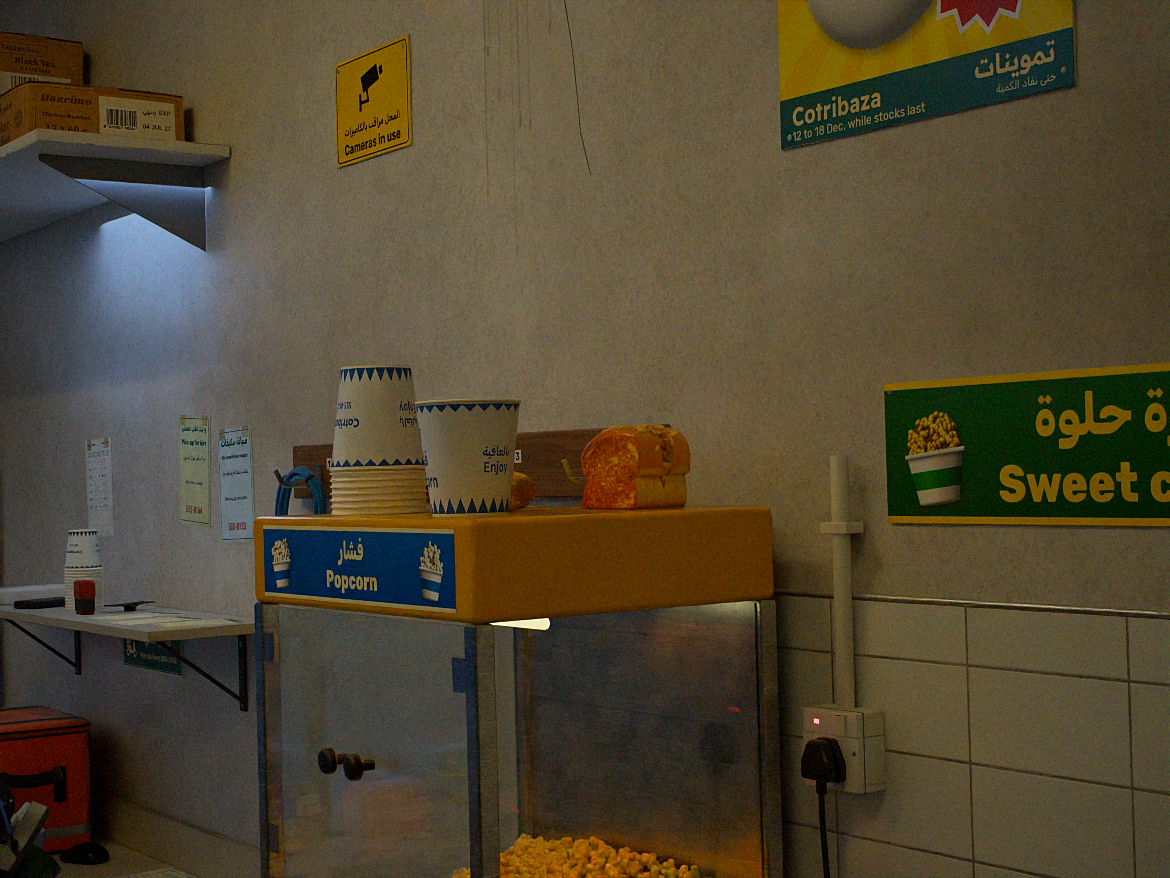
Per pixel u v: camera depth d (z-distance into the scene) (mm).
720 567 1971
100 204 3793
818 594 2016
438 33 2684
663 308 2251
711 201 2173
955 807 1856
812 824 2032
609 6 2335
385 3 2812
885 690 1936
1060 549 1749
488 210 2577
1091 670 1713
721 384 2162
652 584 1915
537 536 1831
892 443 1927
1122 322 1687
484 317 2590
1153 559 1662
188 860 3437
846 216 1984
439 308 2691
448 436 1919
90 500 3878
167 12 3510
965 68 1836
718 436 2167
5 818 2910
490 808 1788
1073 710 1731
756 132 2104
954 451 1855
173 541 3518
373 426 2124
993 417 1812
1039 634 1764
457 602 1810
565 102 2419
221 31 3308
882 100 1932
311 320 3030
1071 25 1726
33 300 4165
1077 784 1729
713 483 2176
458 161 2642
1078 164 1726
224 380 3316
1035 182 1769
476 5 2597
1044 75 1753
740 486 2135
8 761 3584
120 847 3693
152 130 3344
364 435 2124
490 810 1788
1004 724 1802
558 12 2429
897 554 1927
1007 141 1797
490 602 1795
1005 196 1800
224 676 3332
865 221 1960
